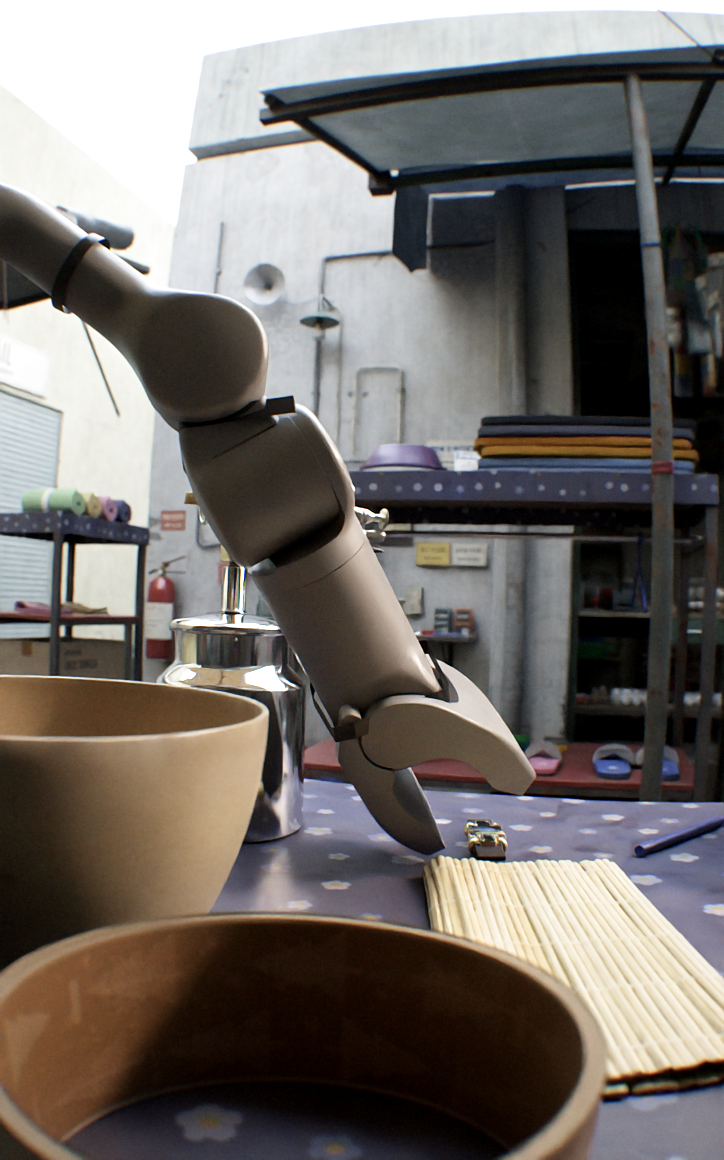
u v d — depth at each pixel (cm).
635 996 28.3
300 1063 23.6
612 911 38.1
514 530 329.3
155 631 385.3
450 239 372.3
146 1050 21.7
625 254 502.9
